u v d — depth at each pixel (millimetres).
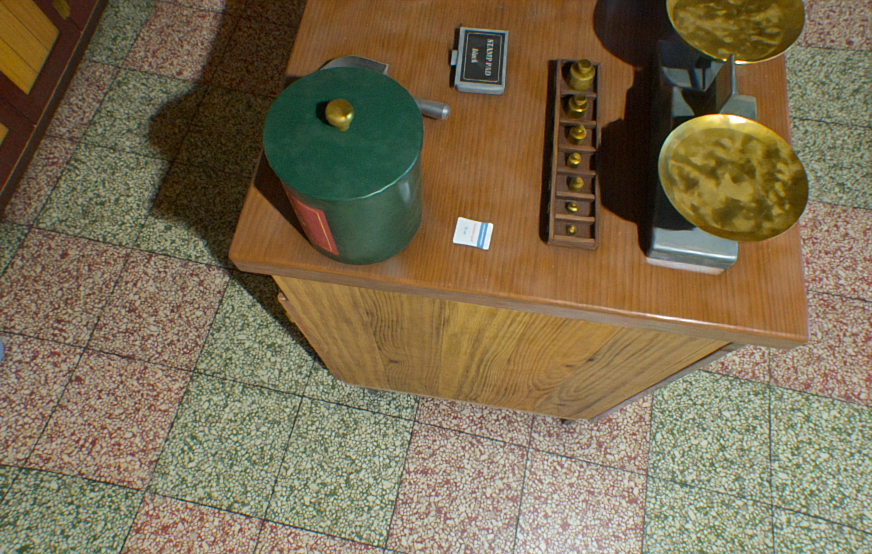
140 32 1932
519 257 651
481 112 728
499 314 750
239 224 663
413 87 741
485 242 654
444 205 676
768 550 1362
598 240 640
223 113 1814
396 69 752
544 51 767
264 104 1830
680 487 1410
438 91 739
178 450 1425
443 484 1403
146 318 1554
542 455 1433
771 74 757
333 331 955
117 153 1751
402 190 538
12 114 1570
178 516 1369
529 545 1355
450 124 720
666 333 720
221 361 1512
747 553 1358
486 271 644
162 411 1461
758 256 656
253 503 1381
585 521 1377
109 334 1535
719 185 575
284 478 1404
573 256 653
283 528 1362
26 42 1604
